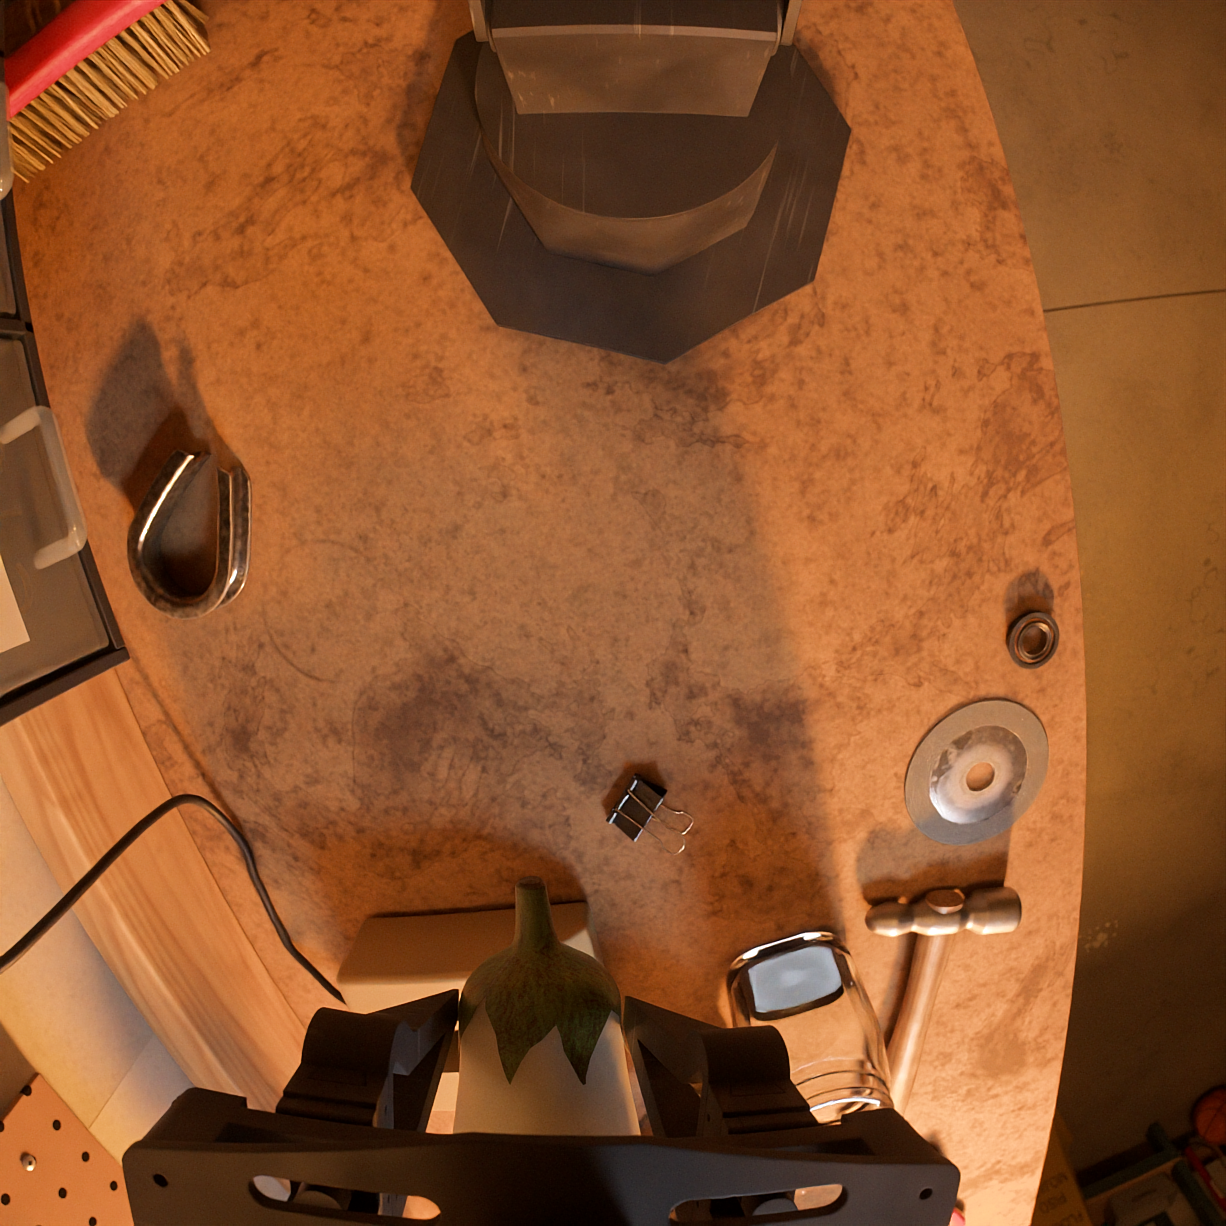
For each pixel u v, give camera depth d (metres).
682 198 0.231
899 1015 0.427
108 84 0.254
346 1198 0.099
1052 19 0.965
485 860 0.397
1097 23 0.960
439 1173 0.087
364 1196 0.107
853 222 0.306
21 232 0.287
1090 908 1.516
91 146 0.277
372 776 0.381
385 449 0.333
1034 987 0.441
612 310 0.309
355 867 0.398
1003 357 0.324
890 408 0.332
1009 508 0.346
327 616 0.355
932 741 0.380
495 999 0.177
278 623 0.356
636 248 0.263
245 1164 0.082
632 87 0.202
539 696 0.369
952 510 0.346
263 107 0.280
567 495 0.341
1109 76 0.995
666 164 0.227
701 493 0.342
